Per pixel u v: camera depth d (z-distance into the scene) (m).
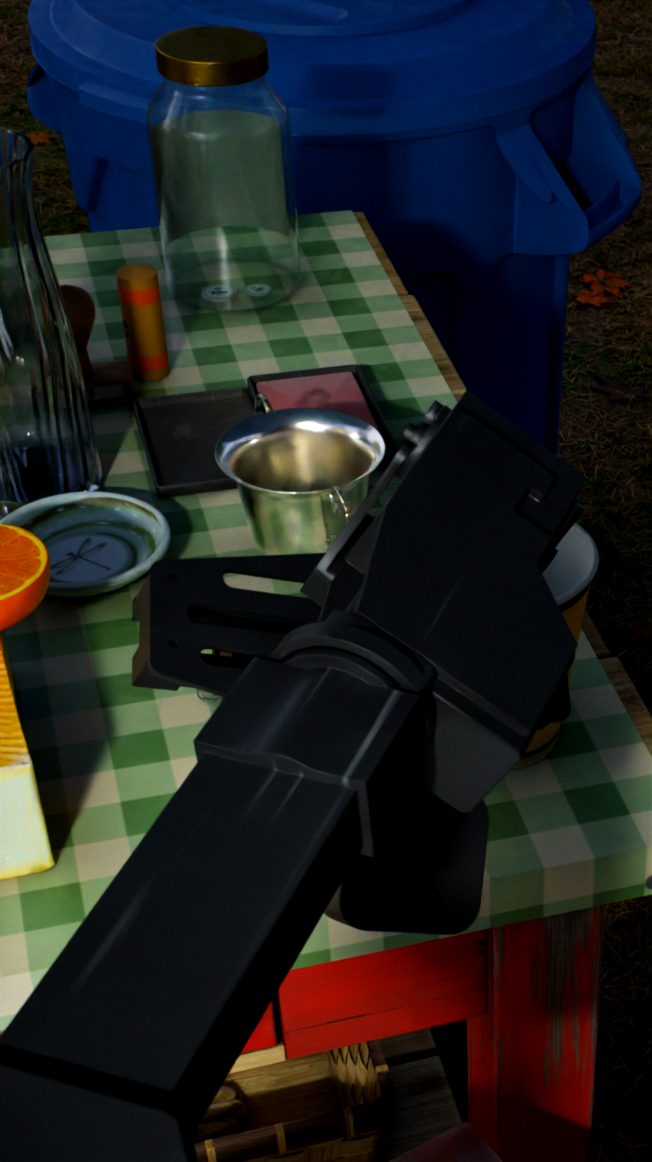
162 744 0.889
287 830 0.420
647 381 2.787
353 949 0.827
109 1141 0.350
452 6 1.820
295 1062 1.447
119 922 0.398
